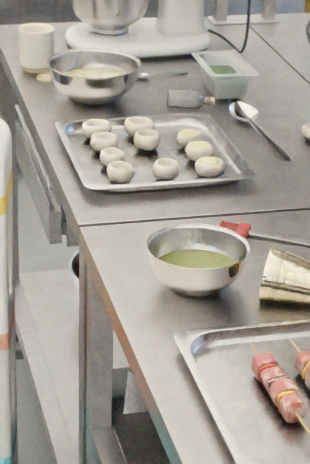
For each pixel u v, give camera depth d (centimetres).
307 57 310.7
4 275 246.4
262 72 299.5
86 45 304.1
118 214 226.7
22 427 324.6
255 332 188.4
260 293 196.2
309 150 256.6
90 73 282.1
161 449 228.9
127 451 228.0
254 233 219.7
